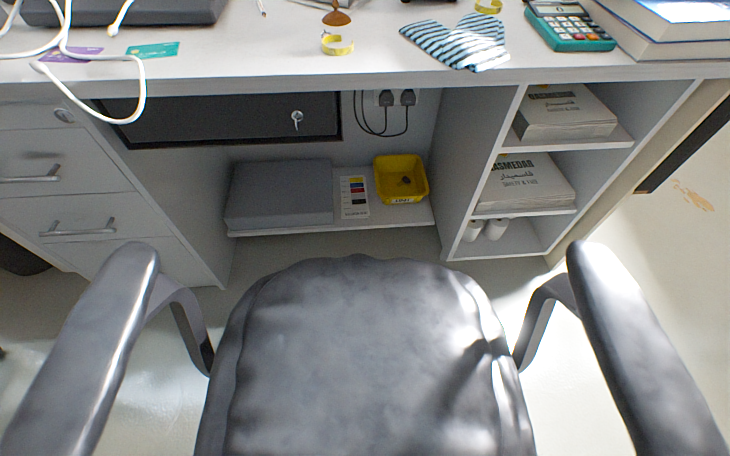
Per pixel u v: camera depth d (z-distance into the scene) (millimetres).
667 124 707
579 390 924
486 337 530
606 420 880
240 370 474
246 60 518
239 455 407
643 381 303
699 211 1345
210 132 600
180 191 834
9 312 1038
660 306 1085
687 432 279
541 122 706
